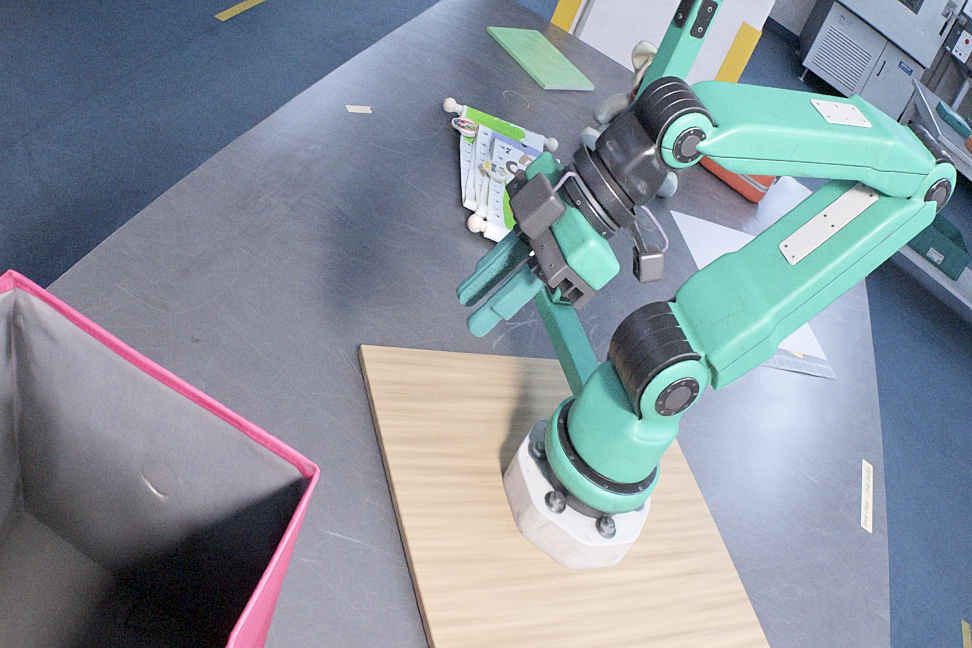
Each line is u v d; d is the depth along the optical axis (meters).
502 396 1.068
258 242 1.109
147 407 0.561
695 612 0.938
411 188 1.340
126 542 0.659
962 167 3.599
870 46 5.891
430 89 1.603
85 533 0.674
